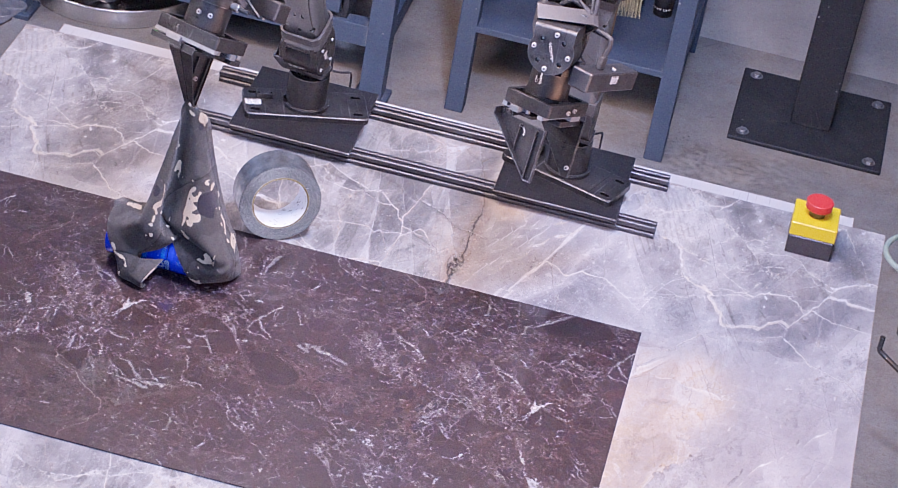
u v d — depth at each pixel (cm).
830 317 366.5
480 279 361.2
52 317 338.5
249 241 359.9
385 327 347.8
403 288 356.1
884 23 583.0
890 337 504.0
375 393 335.4
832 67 556.5
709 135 558.2
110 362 332.4
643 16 553.0
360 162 380.4
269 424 326.7
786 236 382.6
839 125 568.3
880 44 585.9
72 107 382.5
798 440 341.1
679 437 337.8
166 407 326.4
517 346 348.8
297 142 379.2
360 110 387.1
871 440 475.0
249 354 338.2
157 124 382.1
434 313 352.2
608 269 368.1
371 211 371.4
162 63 396.9
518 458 328.6
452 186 379.1
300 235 363.5
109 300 343.5
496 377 342.2
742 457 336.2
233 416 326.9
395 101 550.2
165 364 333.8
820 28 552.3
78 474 313.5
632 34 545.6
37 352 331.8
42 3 561.1
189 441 321.5
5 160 368.1
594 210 375.6
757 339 359.2
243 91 386.5
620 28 547.0
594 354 349.9
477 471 325.1
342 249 362.2
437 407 334.9
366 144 386.3
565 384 343.2
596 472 328.6
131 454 317.7
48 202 360.4
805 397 349.4
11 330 334.8
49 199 361.1
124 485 313.1
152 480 314.6
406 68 562.5
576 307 359.0
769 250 378.7
